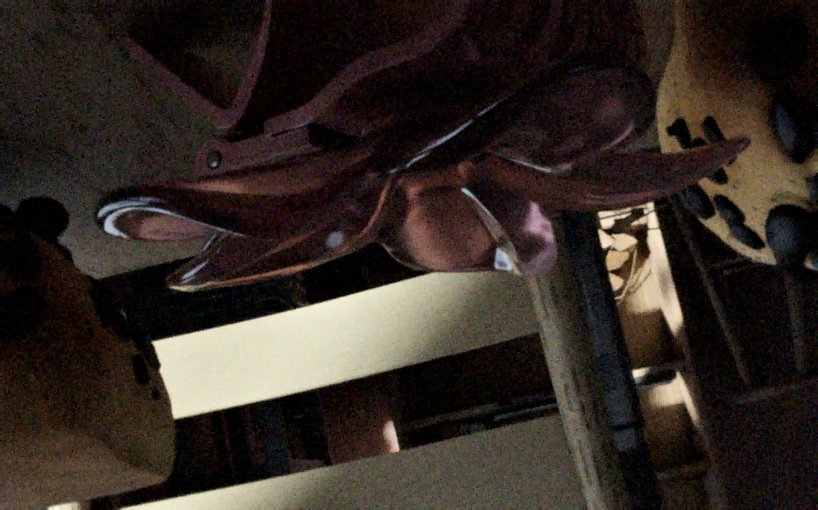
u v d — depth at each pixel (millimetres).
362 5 141
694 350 4173
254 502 751
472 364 4248
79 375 163
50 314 167
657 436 4125
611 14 139
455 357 4260
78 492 215
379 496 739
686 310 4201
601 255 3190
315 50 139
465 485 722
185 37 159
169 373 756
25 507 222
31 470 182
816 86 155
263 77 134
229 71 174
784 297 4165
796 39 153
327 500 746
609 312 3140
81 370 164
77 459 180
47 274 172
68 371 163
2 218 182
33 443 164
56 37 149
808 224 167
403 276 4074
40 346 163
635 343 4190
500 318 715
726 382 4140
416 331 730
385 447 4248
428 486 730
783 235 169
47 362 162
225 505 752
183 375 755
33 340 164
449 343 723
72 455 176
